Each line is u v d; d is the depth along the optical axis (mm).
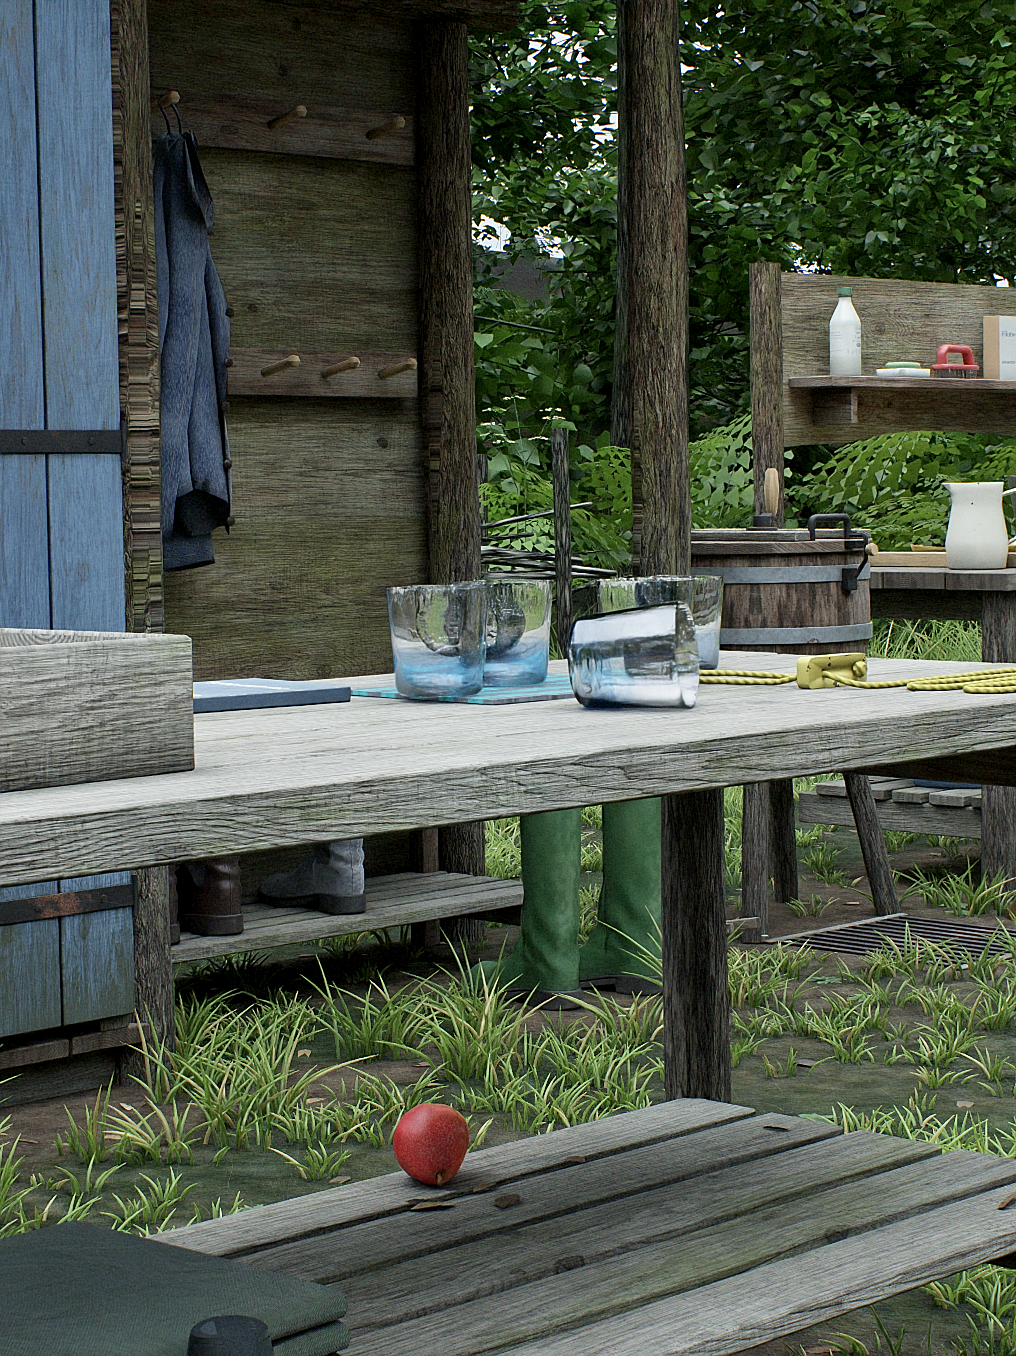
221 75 5119
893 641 14166
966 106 14627
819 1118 3917
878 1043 4445
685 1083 2929
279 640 5268
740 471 12860
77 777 1727
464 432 5441
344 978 5106
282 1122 3960
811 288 6324
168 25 5024
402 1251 2361
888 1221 2455
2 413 3953
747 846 5448
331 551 5355
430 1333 2131
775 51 23031
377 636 5449
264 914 4952
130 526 4174
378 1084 4198
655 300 5014
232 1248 2379
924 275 26574
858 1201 2497
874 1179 2575
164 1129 3930
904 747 2149
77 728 1726
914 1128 3862
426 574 5541
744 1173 2606
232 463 5172
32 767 1700
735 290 18534
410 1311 2196
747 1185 2562
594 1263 2314
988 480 12603
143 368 4163
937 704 2225
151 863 1626
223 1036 4467
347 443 5373
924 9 22206
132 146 4142
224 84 5126
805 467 21335
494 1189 2563
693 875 2915
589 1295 2224
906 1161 2661
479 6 5443
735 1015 4594
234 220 5158
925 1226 2414
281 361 5108
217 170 5120
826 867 6397
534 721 2129
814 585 5451
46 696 1706
